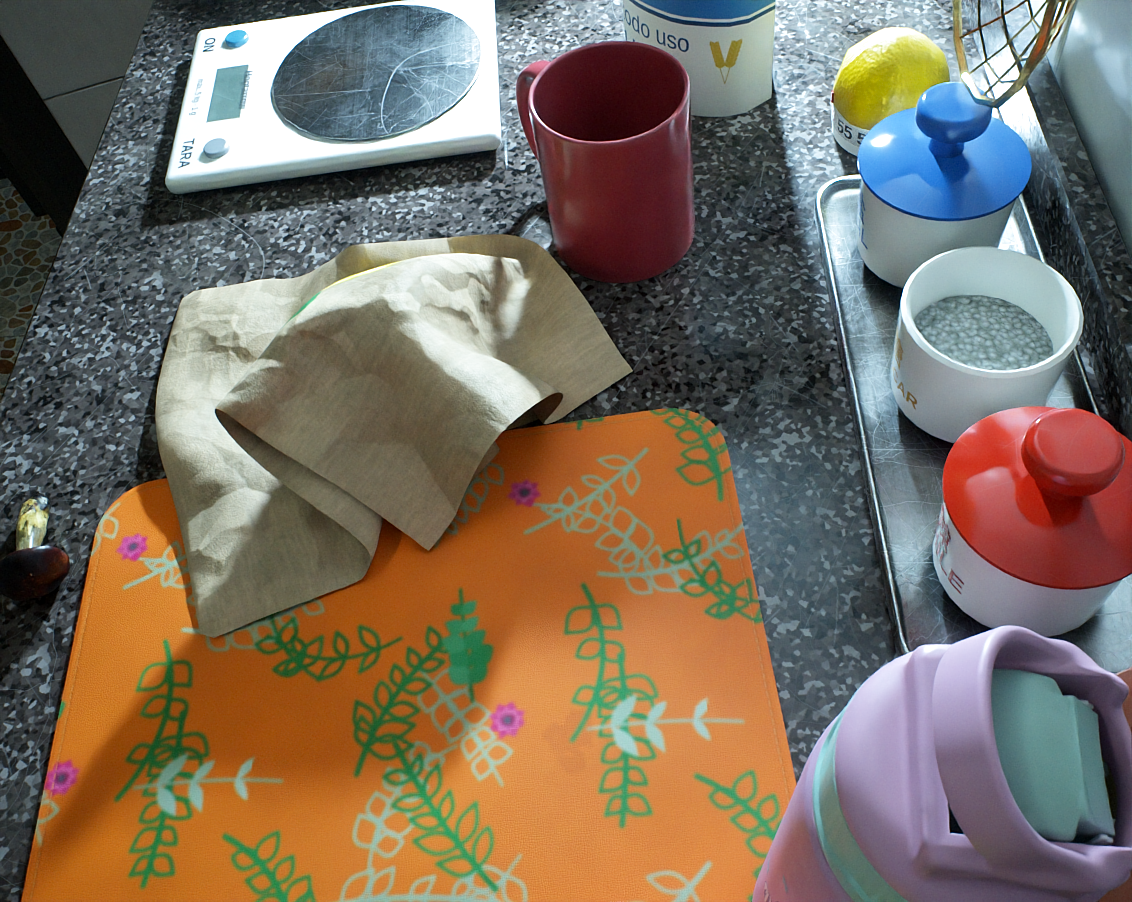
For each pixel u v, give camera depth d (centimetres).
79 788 44.5
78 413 56.8
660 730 43.3
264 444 48.7
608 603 46.7
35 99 134.8
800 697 43.7
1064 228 53.5
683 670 44.6
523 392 47.6
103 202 66.5
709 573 47.0
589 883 40.2
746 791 41.5
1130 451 40.6
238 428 48.1
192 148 65.7
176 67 74.0
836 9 69.6
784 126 63.7
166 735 45.4
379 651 46.6
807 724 43.1
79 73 134.3
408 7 71.5
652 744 43.0
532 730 43.8
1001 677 23.0
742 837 40.6
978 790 20.6
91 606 49.5
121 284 62.1
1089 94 54.6
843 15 69.2
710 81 62.8
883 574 45.5
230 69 70.0
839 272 56.2
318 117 65.7
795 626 45.5
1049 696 22.8
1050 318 47.6
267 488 50.7
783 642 45.2
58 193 146.0
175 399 55.0
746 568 47.0
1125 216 51.4
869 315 54.4
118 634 48.5
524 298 56.9
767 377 53.2
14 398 57.9
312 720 45.1
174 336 58.2
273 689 46.1
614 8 72.3
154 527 51.7
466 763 43.3
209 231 63.9
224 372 56.7
